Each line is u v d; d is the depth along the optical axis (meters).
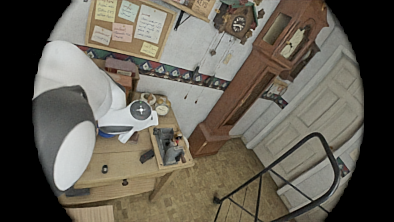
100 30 0.719
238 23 0.893
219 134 1.736
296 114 2.029
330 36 1.582
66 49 0.160
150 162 0.744
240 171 2.055
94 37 0.728
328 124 1.693
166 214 1.226
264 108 2.265
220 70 1.314
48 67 0.142
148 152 0.732
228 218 1.449
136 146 0.773
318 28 1.051
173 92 1.273
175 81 1.198
